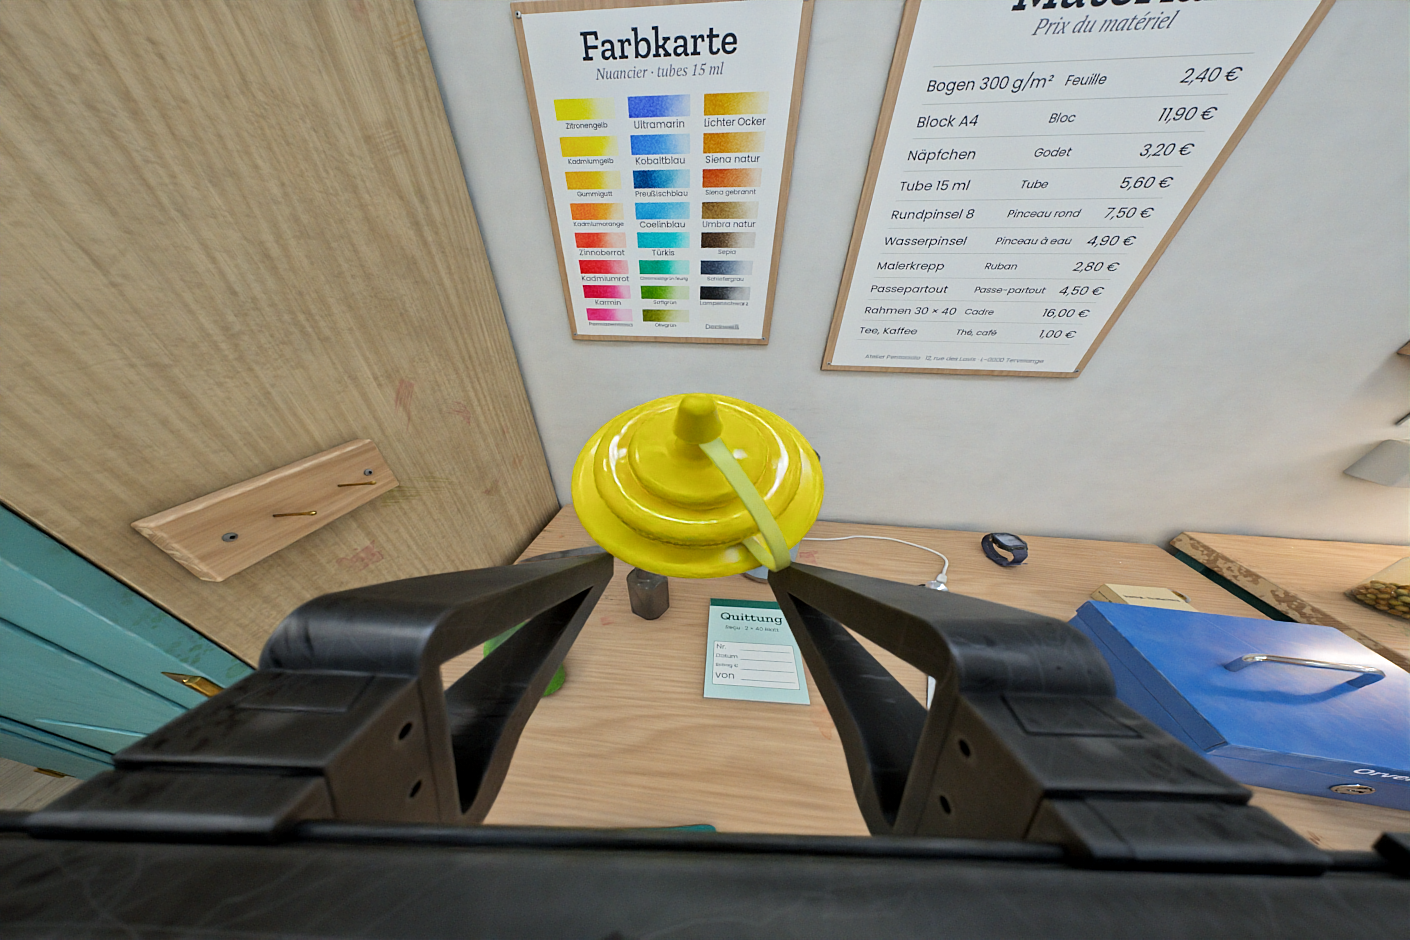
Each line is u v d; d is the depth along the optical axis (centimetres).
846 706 7.4
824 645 8.9
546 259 49.2
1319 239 39.6
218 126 23.7
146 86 20.9
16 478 18.3
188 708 31.8
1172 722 33.2
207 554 24.0
